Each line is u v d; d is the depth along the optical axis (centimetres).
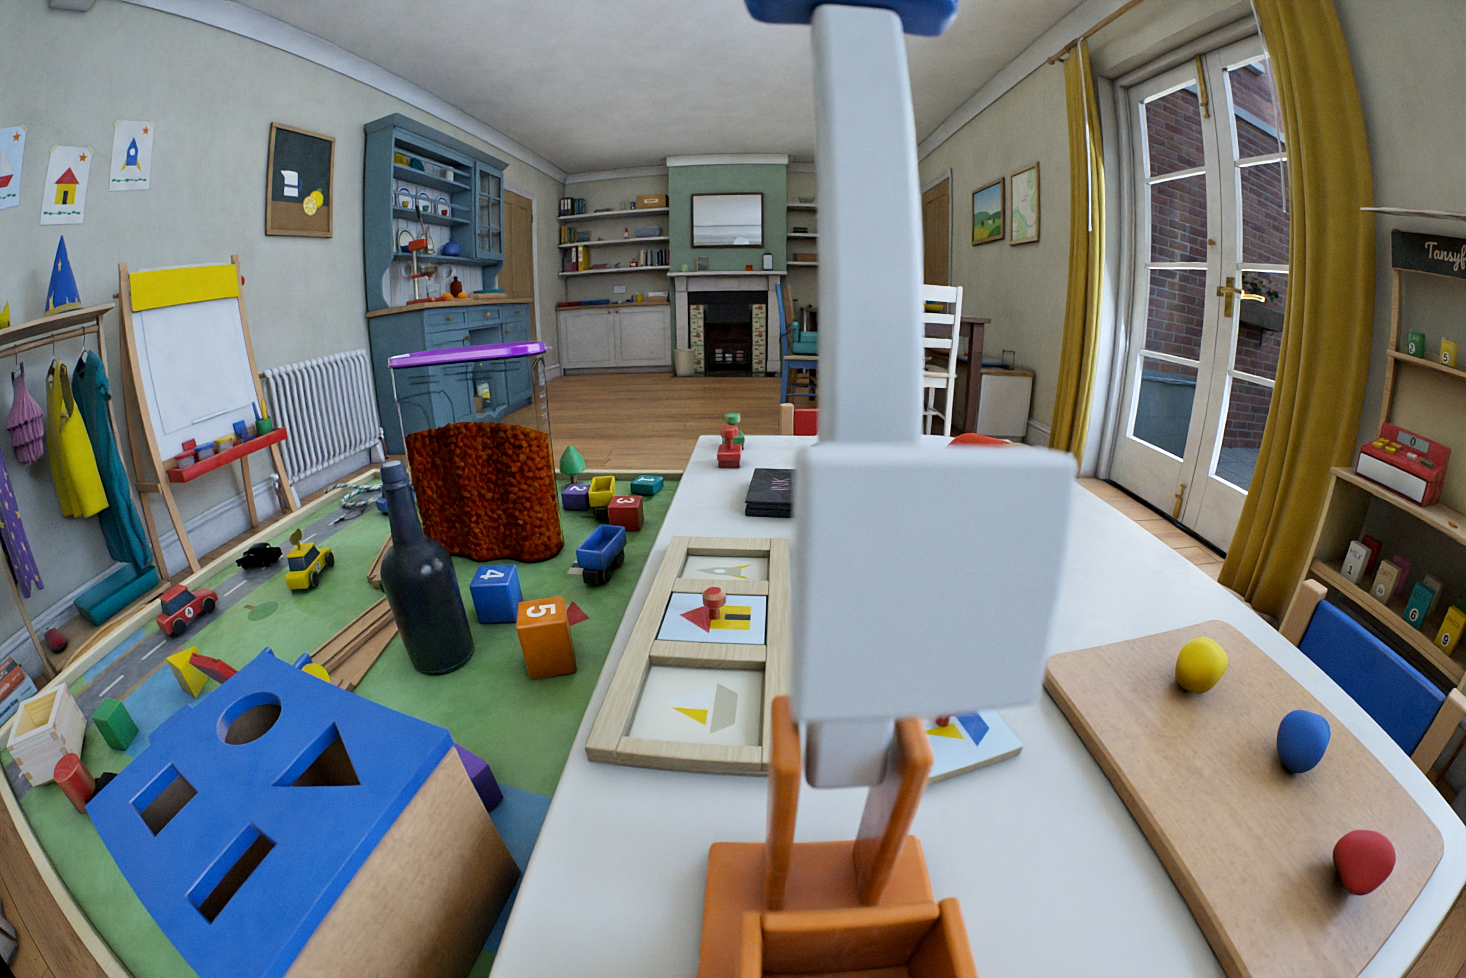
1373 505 67.6
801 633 7.0
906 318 10.8
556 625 41.5
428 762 18.1
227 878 13.8
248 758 14.8
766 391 454.6
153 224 94.2
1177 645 26.7
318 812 13.7
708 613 34.5
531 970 12.3
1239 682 21.8
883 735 12.5
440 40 189.4
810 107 353.1
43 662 43.8
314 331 207.4
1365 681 22.8
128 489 84.1
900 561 6.8
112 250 77.1
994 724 23.8
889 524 6.7
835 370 11.1
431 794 17.9
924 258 474.1
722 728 25.3
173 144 90.0
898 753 12.7
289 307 186.3
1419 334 43.6
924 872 15.8
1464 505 34.2
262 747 15.7
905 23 10.2
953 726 24.1
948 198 392.5
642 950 13.8
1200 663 21.0
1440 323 38.7
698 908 15.8
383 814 14.7
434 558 39.9
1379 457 54.4
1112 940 11.4
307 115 162.6
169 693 28.7
